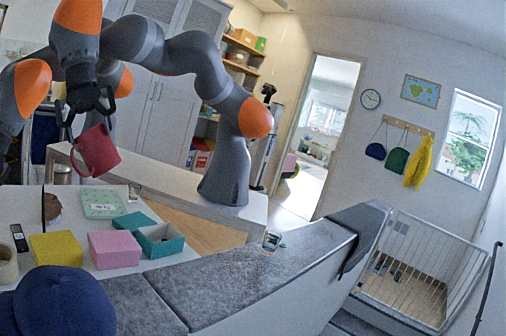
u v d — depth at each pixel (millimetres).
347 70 6055
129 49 592
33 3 2643
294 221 3251
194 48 746
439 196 2374
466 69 2131
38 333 196
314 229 996
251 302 517
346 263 1090
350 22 3018
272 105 3010
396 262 2622
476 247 1344
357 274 1799
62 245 453
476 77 2058
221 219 1052
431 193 2436
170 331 364
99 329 267
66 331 223
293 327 974
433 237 2383
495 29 1468
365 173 2939
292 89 3574
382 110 2813
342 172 3120
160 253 641
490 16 1355
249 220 1045
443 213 2332
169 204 1055
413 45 2524
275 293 632
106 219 718
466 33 1896
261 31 3926
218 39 2662
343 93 8505
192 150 3243
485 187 2023
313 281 863
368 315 1856
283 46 3669
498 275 991
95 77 487
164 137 2643
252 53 3908
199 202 1066
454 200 2258
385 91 2783
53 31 420
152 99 2377
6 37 2517
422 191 2504
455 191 2256
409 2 1985
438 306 1886
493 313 795
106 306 298
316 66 6883
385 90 2782
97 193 824
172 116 2626
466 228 2138
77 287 274
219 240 2296
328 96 8851
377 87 2843
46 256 397
